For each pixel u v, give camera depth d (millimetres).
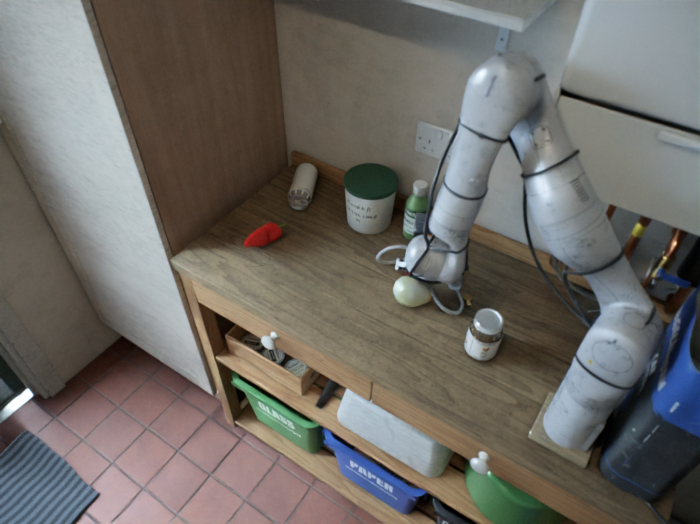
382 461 1402
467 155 756
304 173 1488
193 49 1164
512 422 1046
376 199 1318
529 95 682
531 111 750
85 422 1939
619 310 809
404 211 1483
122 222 1398
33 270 1731
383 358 1143
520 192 1261
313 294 1265
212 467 1835
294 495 1776
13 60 1189
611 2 662
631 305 810
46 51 1088
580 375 864
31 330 1819
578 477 973
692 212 764
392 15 1166
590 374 840
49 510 1718
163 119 1172
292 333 1205
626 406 967
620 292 809
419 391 1089
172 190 1283
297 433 1740
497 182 1280
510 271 1334
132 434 1911
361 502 1718
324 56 1336
